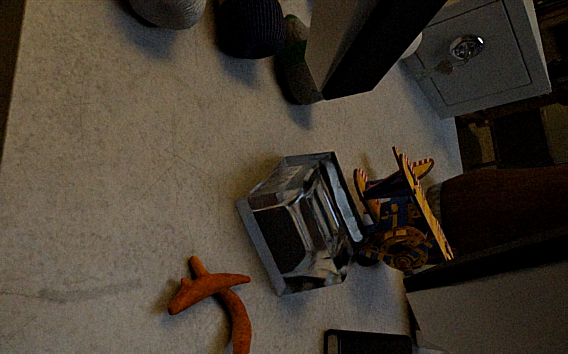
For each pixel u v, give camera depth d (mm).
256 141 333
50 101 210
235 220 297
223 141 303
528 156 4286
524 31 586
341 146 445
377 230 396
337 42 61
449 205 580
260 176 328
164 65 273
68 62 221
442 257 401
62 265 199
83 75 226
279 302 317
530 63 631
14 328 179
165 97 268
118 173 232
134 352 219
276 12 312
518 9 559
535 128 4300
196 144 282
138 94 252
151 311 231
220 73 315
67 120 215
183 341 244
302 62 358
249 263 300
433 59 653
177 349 240
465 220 561
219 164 295
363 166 477
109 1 249
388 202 433
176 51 284
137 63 256
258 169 328
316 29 66
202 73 299
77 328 199
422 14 56
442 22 594
